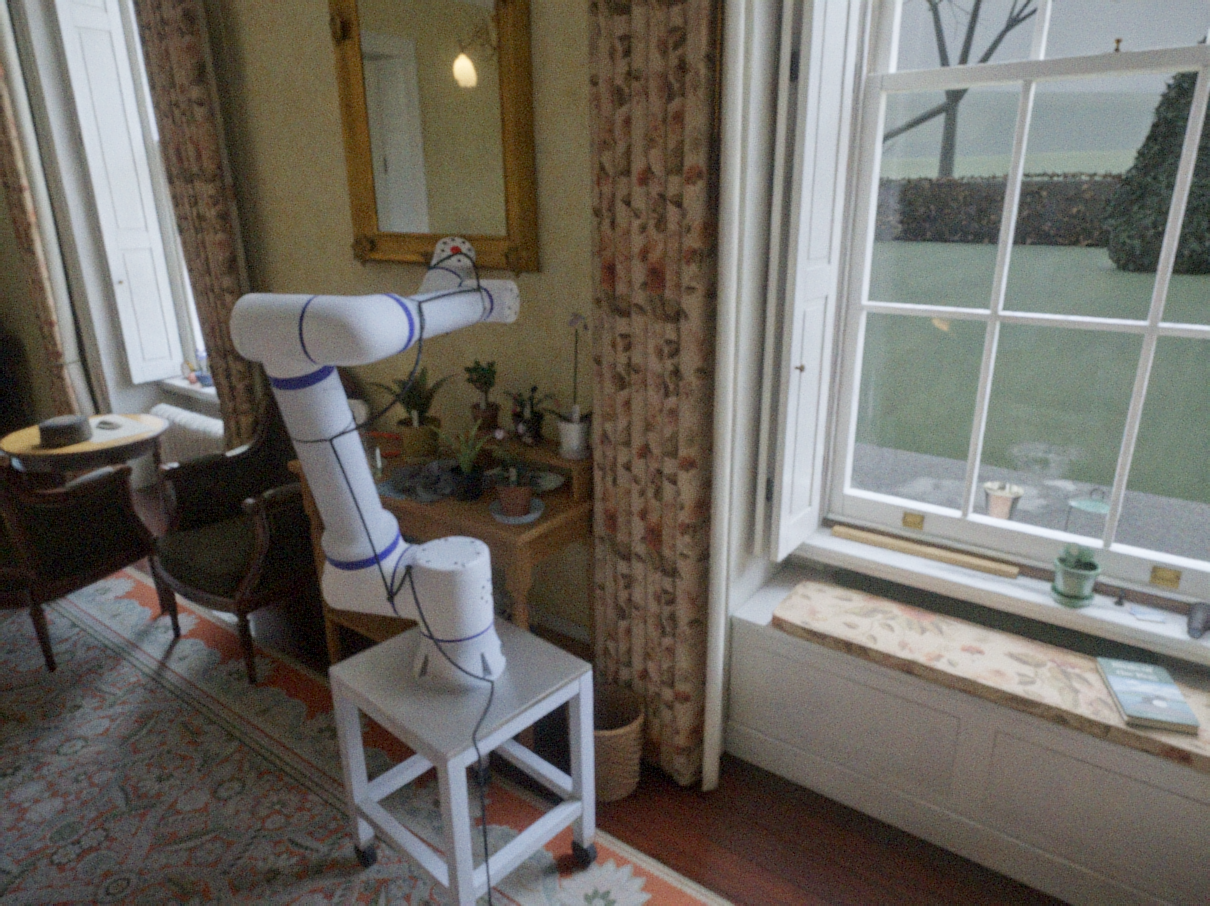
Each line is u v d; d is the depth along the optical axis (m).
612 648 2.256
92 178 3.900
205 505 2.917
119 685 2.644
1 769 2.262
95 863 1.941
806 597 2.174
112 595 3.239
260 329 1.334
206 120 2.794
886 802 2.032
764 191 1.883
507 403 2.480
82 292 4.091
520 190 2.154
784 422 2.016
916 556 2.192
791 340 1.946
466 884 1.595
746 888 1.862
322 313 1.308
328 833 2.026
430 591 1.618
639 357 1.915
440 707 1.618
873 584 2.218
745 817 2.072
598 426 2.087
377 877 1.894
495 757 2.300
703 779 2.139
